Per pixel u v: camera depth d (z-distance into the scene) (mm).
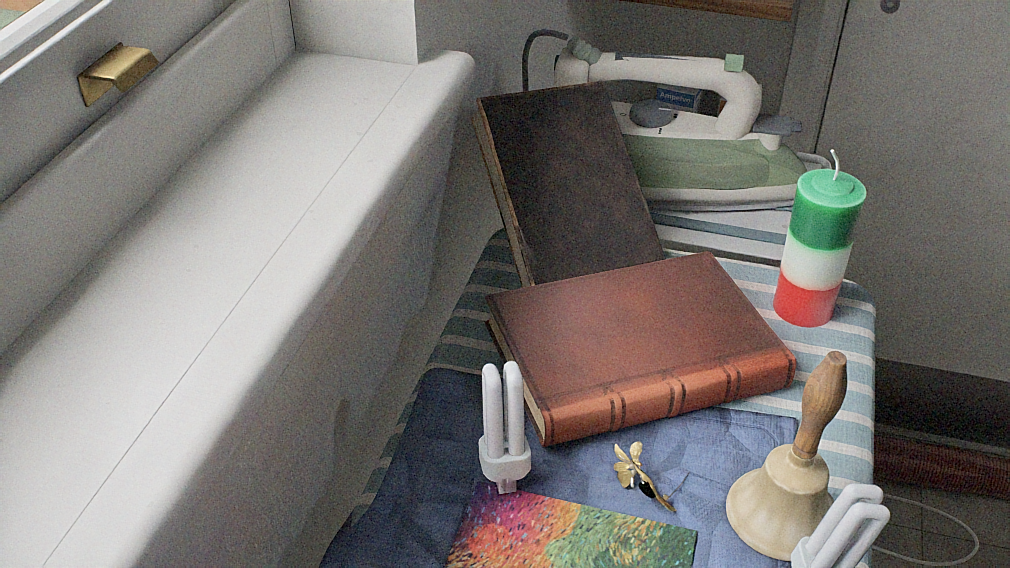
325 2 809
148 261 624
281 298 597
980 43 1436
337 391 779
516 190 906
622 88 1649
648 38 1580
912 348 1814
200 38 710
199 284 607
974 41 1437
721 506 727
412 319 934
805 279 847
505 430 724
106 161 622
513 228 909
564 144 934
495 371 689
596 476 749
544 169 919
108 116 627
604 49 1614
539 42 1233
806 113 1569
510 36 1093
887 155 1590
